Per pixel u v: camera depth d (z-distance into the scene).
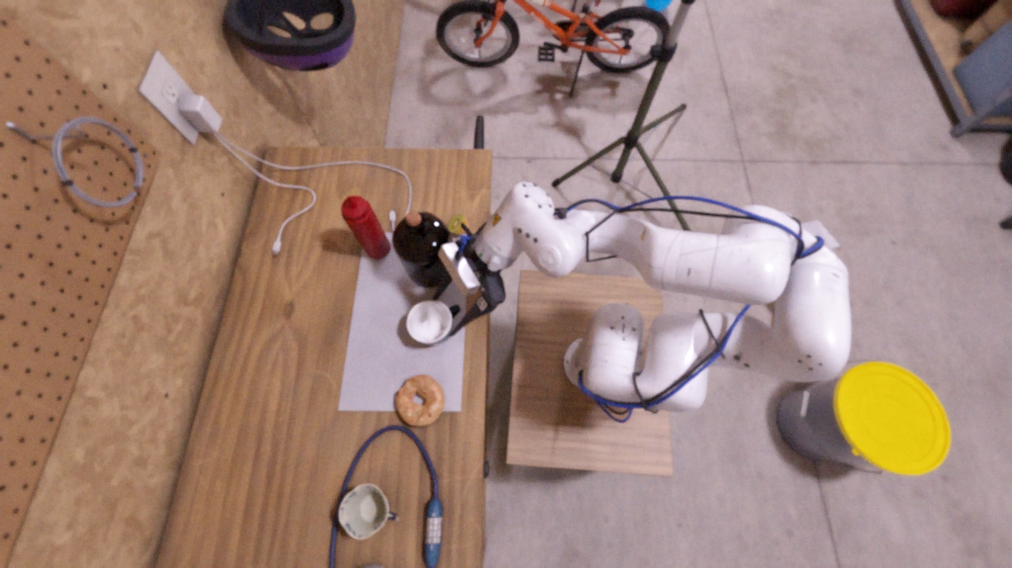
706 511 1.540
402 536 0.752
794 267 0.612
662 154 2.123
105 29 0.642
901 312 1.833
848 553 1.498
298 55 0.886
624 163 1.862
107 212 0.624
